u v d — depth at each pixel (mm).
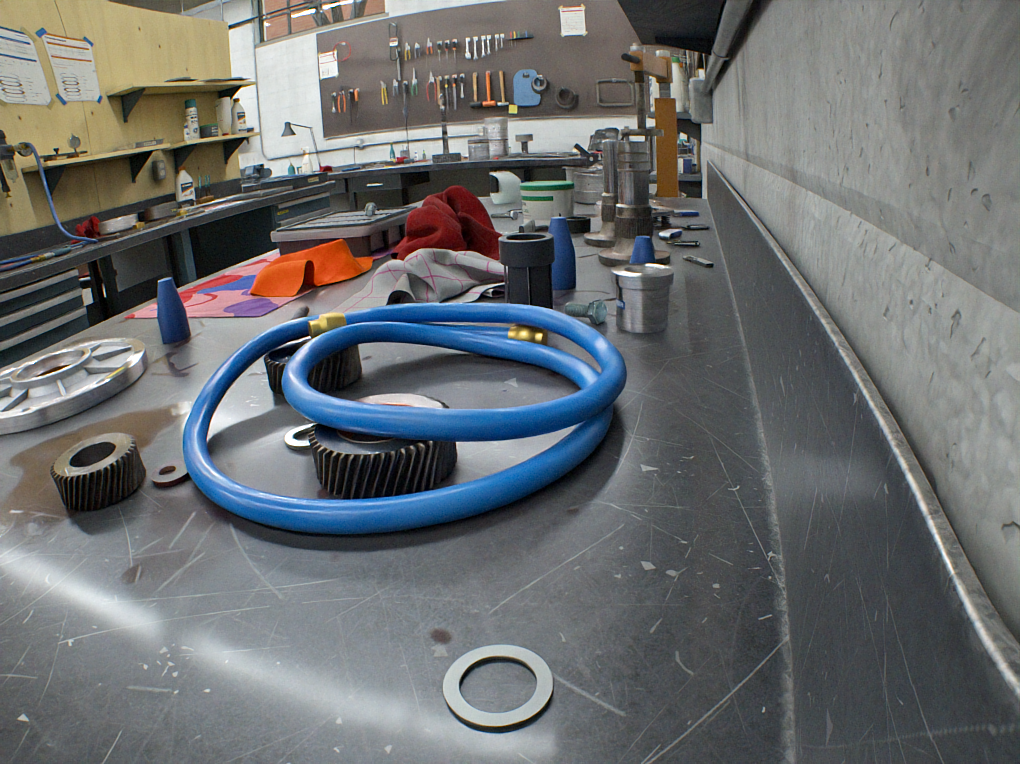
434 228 746
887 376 138
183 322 549
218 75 2959
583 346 401
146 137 2551
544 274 508
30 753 145
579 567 232
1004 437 74
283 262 759
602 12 4535
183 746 150
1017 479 69
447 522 265
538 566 235
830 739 111
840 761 101
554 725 163
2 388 435
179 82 2466
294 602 218
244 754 150
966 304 91
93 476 271
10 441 356
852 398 144
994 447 77
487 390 396
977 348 85
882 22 120
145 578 226
